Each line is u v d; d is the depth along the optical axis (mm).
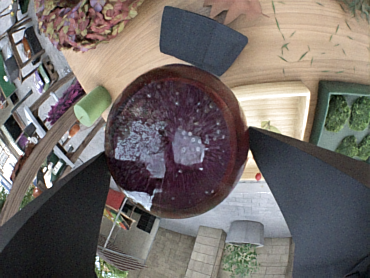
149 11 131
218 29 120
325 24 67
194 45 145
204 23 118
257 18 107
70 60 214
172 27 132
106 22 105
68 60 215
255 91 156
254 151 64
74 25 97
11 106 2839
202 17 112
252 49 138
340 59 83
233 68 166
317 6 56
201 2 112
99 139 2263
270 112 187
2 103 1657
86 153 3193
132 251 5215
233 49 134
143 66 201
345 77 93
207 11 119
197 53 154
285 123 189
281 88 141
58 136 271
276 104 174
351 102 106
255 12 96
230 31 117
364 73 64
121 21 123
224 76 179
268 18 101
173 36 143
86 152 3147
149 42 168
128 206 6551
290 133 197
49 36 102
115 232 6268
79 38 118
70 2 93
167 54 173
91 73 234
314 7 60
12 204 116
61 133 279
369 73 56
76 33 104
